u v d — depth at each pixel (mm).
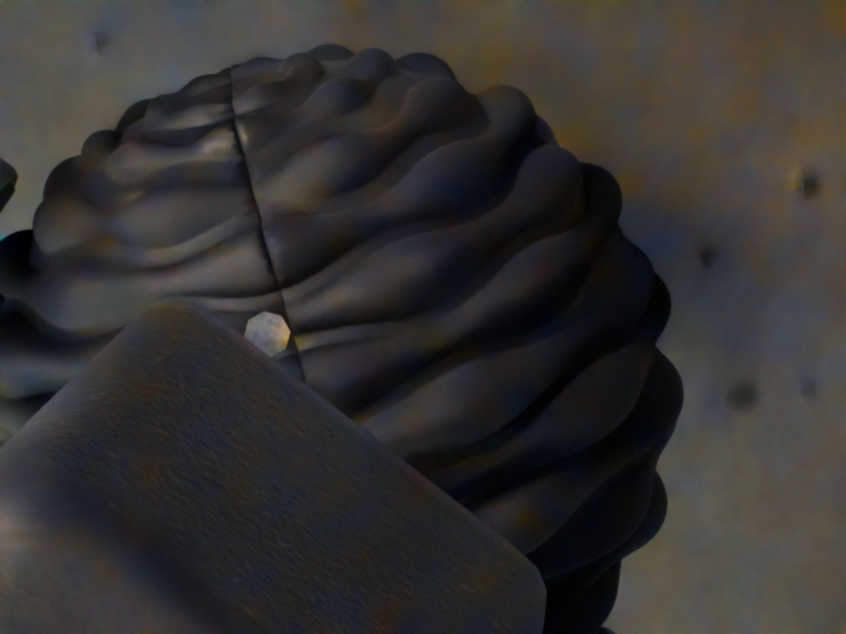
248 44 197
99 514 73
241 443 86
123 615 71
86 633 71
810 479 219
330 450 91
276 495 84
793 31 203
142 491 76
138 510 75
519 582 94
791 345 214
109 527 72
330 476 89
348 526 86
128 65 197
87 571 71
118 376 84
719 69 204
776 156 207
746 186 208
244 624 73
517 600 92
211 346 92
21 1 194
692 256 209
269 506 82
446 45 200
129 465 77
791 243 210
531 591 94
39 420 78
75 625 71
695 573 220
